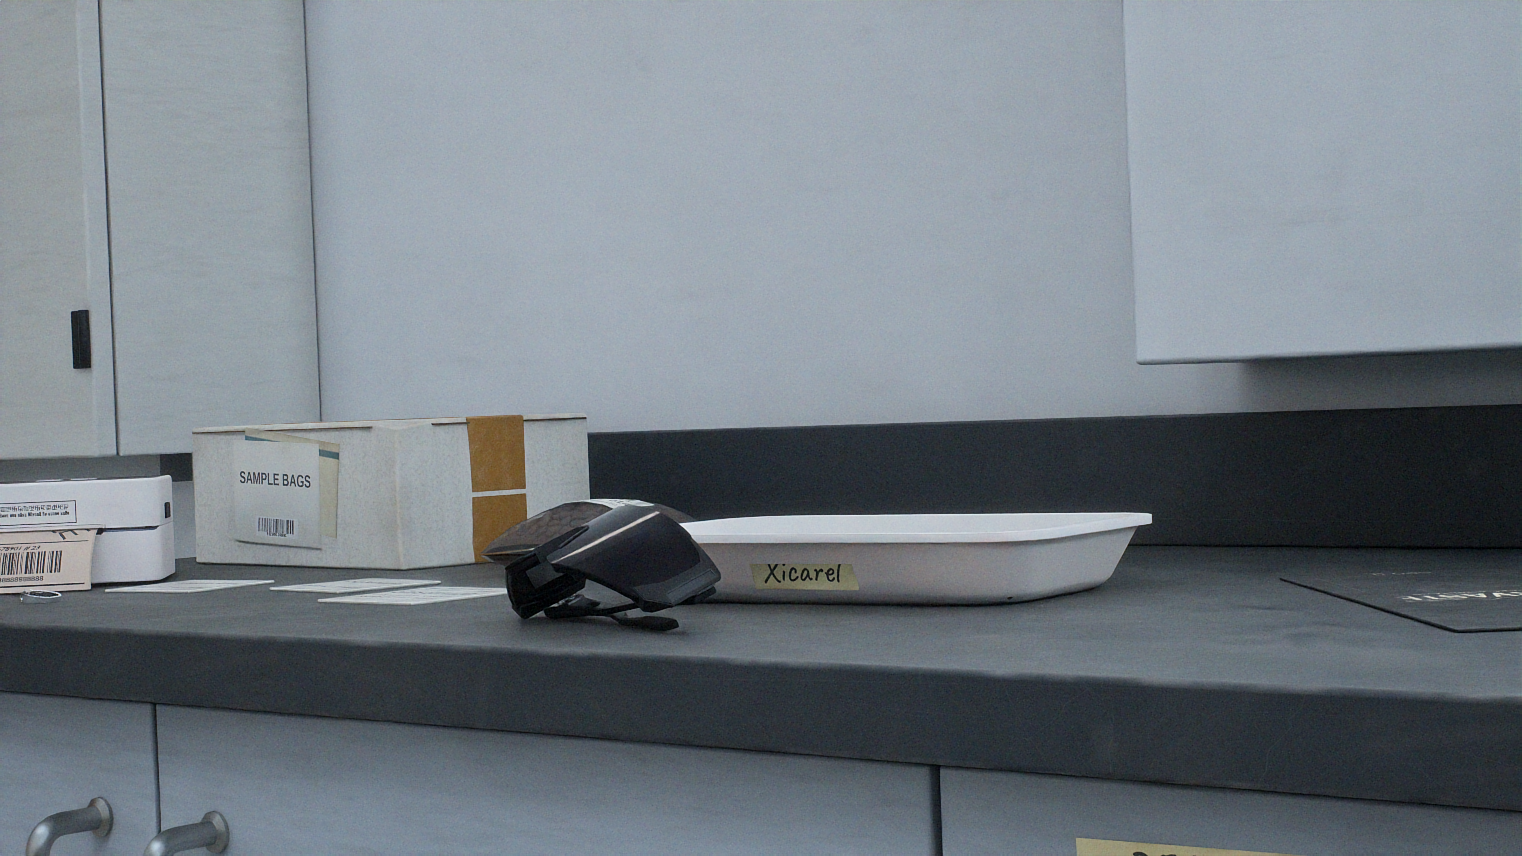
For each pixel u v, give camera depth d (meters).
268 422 2.000
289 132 2.023
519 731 1.056
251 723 1.170
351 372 2.019
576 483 1.659
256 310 1.994
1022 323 1.596
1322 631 0.959
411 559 1.560
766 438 1.711
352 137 2.009
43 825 1.221
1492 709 0.749
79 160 1.875
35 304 1.918
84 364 1.868
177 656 1.166
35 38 1.906
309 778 1.144
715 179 1.760
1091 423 1.541
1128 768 0.832
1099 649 0.924
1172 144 1.384
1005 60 1.598
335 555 1.606
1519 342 1.259
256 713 1.168
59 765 1.272
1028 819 0.888
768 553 1.175
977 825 0.902
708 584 1.052
